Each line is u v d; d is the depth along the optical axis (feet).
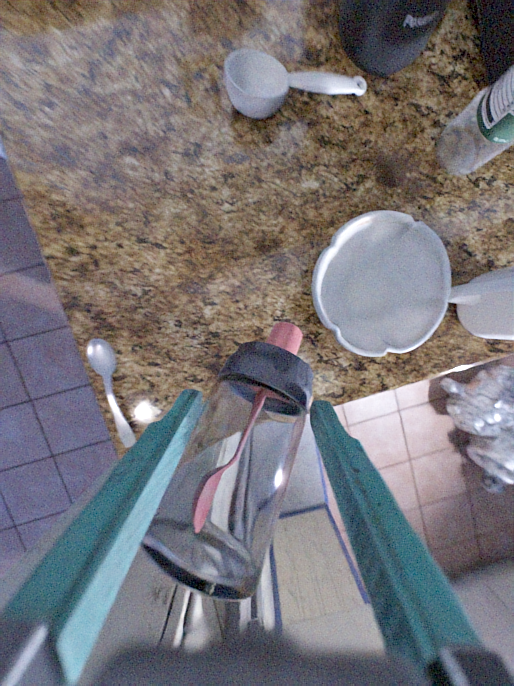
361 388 0.947
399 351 0.750
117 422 0.867
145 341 0.871
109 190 0.813
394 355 0.943
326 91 0.792
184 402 0.382
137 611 0.675
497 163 0.896
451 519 4.493
